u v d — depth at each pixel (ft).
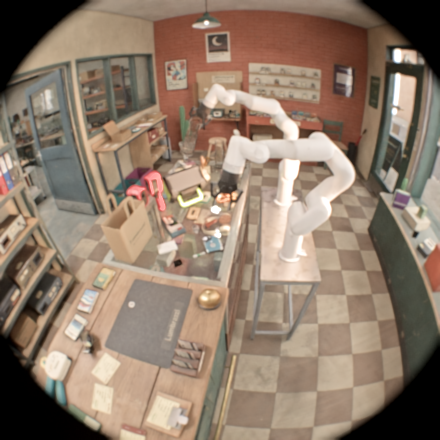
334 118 11.863
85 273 6.678
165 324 2.347
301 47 9.688
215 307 2.515
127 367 1.859
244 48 10.403
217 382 3.339
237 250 5.469
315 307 5.615
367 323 4.883
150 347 2.091
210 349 2.111
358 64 9.320
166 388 1.710
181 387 1.733
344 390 3.474
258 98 3.766
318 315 5.394
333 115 11.764
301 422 3.026
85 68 11.888
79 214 9.522
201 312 2.500
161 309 2.513
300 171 12.166
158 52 11.100
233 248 3.382
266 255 3.867
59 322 4.968
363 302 5.474
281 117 3.944
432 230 5.110
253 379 4.132
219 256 4.820
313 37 9.086
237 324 5.404
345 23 7.865
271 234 4.292
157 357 1.997
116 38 7.336
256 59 10.712
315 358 4.382
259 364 4.447
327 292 5.971
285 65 10.566
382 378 3.391
